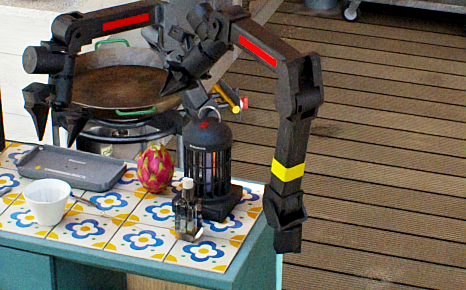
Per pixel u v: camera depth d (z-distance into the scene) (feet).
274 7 19.678
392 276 12.864
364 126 16.049
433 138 15.750
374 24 19.317
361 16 19.601
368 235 13.606
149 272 8.261
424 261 13.143
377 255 13.243
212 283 8.128
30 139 12.581
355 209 14.127
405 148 15.503
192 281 8.175
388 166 15.060
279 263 9.478
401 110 16.504
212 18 8.171
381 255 13.233
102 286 9.556
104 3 12.888
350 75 17.520
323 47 18.436
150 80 11.184
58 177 9.157
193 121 8.651
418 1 18.711
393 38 18.781
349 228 13.740
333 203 14.242
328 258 13.177
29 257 8.562
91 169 9.323
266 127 16.026
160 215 8.802
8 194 9.059
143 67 11.447
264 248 8.922
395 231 13.696
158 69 11.408
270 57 7.819
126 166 9.335
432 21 19.439
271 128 16.009
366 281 12.780
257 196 9.059
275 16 19.575
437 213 14.045
